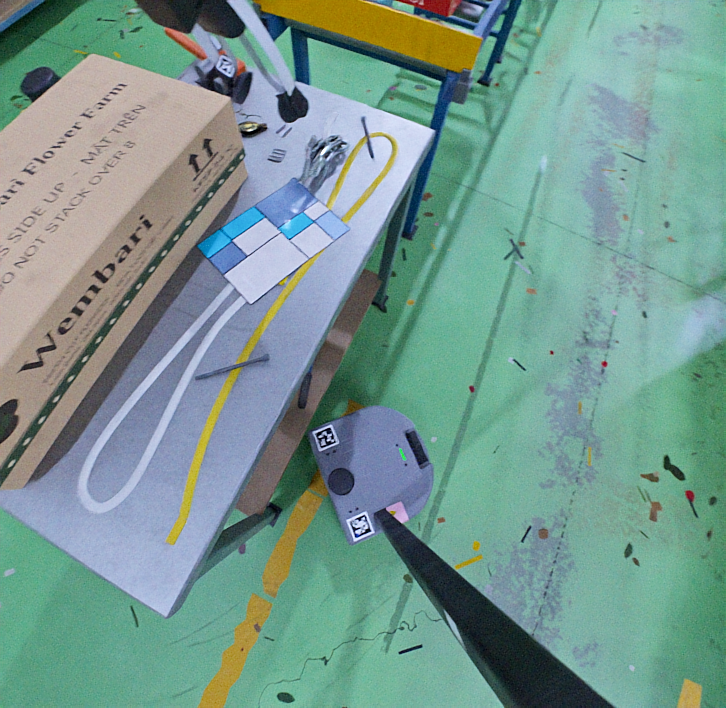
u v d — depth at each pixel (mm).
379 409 1070
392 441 1040
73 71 496
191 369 499
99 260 404
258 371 503
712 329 1391
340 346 1114
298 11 787
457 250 1462
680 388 1297
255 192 610
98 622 979
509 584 1059
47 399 414
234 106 683
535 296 1405
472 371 1289
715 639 1012
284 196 608
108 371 494
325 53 1877
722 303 1436
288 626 1002
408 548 532
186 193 491
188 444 466
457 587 337
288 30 1944
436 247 1463
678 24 2208
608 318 1386
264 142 651
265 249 569
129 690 925
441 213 1524
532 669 192
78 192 417
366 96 1764
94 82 487
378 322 1340
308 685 952
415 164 647
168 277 543
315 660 974
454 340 1327
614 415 1252
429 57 759
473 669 978
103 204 412
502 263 1450
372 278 1199
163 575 412
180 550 423
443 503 1135
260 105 686
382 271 1145
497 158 1652
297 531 1091
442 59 751
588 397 1272
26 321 358
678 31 2174
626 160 1698
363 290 1183
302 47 953
